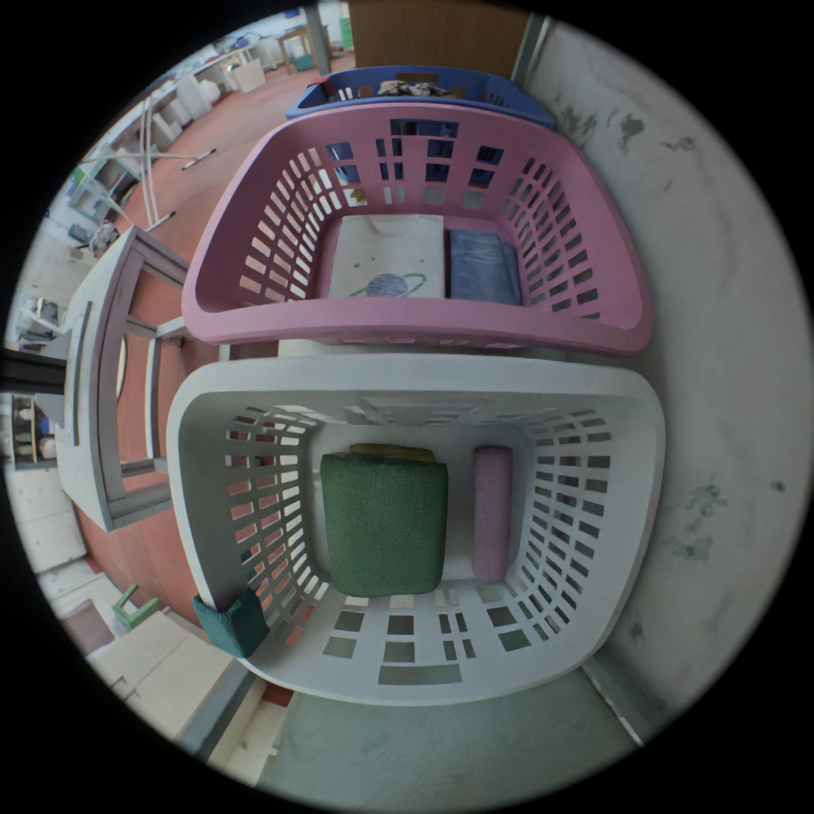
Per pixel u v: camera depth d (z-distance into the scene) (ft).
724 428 0.333
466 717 0.498
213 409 0.604
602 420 1.058
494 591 1.247
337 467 0.952
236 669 0.451
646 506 0.514
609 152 0.495
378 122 0.654
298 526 1.130
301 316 0.518
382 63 0.656
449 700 0.473
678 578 0.373
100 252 2.032
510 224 1.259
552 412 0.814
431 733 0.410
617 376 0.520
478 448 1.197
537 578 1.012
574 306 0.879
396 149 1.014
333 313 0.518
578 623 0.631
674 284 0.496
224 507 0.664
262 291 0.865
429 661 0.679
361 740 0.346
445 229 1.312
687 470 0.491
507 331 0.520
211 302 0.588
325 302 0.519
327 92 0.696
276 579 0.865
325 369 0.514
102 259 0.405
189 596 1.821
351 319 0.518
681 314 0.499
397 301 0.520
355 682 0.548
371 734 0.394
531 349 1.301
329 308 0.518
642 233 0.574
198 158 2.026
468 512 1.253
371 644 0.769
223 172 2.055
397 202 1.332
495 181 0.994
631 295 0.570
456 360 0.517
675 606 0.316
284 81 2.314
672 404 0.596
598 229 0.638
